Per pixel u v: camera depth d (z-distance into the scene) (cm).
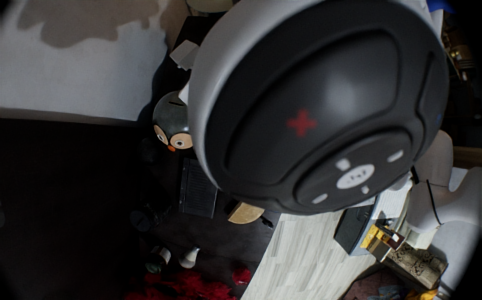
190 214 44.3
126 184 43.6
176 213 44.4
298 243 110.3
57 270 12.8
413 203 17.5
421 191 15.8
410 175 22.6
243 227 44.0
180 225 44.7
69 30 12.5
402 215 80.6
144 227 31.2
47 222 14.0
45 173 14.6
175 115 29.4
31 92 10.0
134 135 43.5
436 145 12.9
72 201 21.6
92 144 26.8
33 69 8.9
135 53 34.5
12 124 6.9
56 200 17.1
